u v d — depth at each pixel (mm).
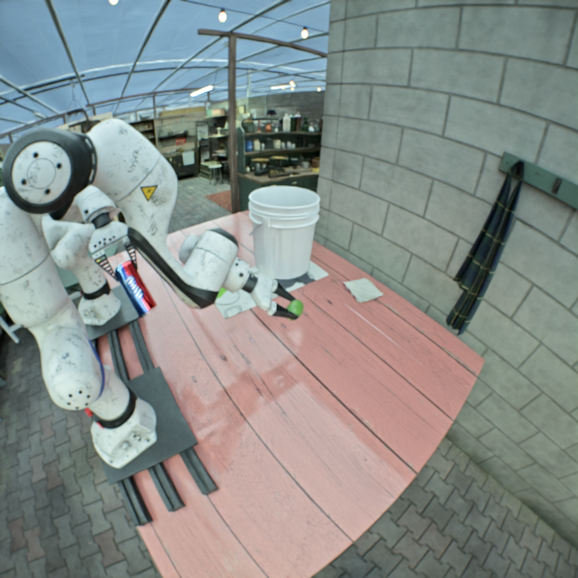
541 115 391
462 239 884
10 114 2171
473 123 610
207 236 506
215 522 415
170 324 913
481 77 482
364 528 406
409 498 1017
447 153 766
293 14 1442
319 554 362
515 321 770
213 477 510
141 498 420
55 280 268
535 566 452
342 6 659
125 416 454
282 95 3396
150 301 551
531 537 594
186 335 877
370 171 1125
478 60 450
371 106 921
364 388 736
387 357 829
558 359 608
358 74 861
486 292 863
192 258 496
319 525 422
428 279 1112
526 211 594
